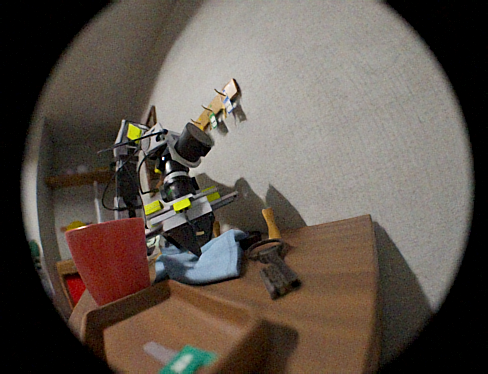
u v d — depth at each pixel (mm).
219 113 411
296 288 98
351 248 125
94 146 1604
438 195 132
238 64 347
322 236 187
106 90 1061
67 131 1170
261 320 55
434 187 136
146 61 1009
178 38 580
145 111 980
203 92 458
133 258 143
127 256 136
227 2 345
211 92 430
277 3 244
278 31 261
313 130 252
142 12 600
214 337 65
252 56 316
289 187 296
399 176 172
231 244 205
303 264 133
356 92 195
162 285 127
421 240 150
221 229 463
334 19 183
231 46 356
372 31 149
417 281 148
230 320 73
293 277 100
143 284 147
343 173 228
